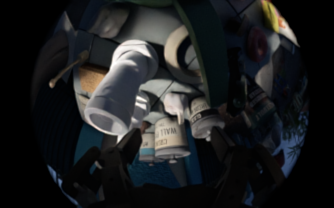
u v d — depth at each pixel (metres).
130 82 0.071
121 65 0.076
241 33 0.081
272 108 0.073
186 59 0.157
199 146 1.060
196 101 0.218
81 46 0.094
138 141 0.085
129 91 0.066
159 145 0.225
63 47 0.114
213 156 1.088
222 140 0.061
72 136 0.399
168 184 0.357
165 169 0.424
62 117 0.373
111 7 0.053
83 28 0.068
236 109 0.088
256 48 0.103
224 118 1.215
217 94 0.094
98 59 0.129
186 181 0.448
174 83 0.195
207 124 0.167
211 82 0.082
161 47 0.137
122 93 0.058
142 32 0.113
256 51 0.108
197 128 0.179
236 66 0.110
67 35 0.102
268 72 0.799
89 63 0.124
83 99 0.178
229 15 0.083
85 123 0.285
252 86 0.117
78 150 0.188
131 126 0.146
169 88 0.204
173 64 0.138
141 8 0.081
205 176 0.751
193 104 0.220
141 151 0.307
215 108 0.196
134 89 0.075
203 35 0.052
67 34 0.099
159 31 0.116
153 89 0.202
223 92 0.093
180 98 0.188
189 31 0.055
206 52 0.062
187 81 0.164
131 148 0.069
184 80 0.162
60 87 0.447
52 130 0.210
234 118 1.287
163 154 0.206
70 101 0.518
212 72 0.075
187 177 0.467
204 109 0.193
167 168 0.433
